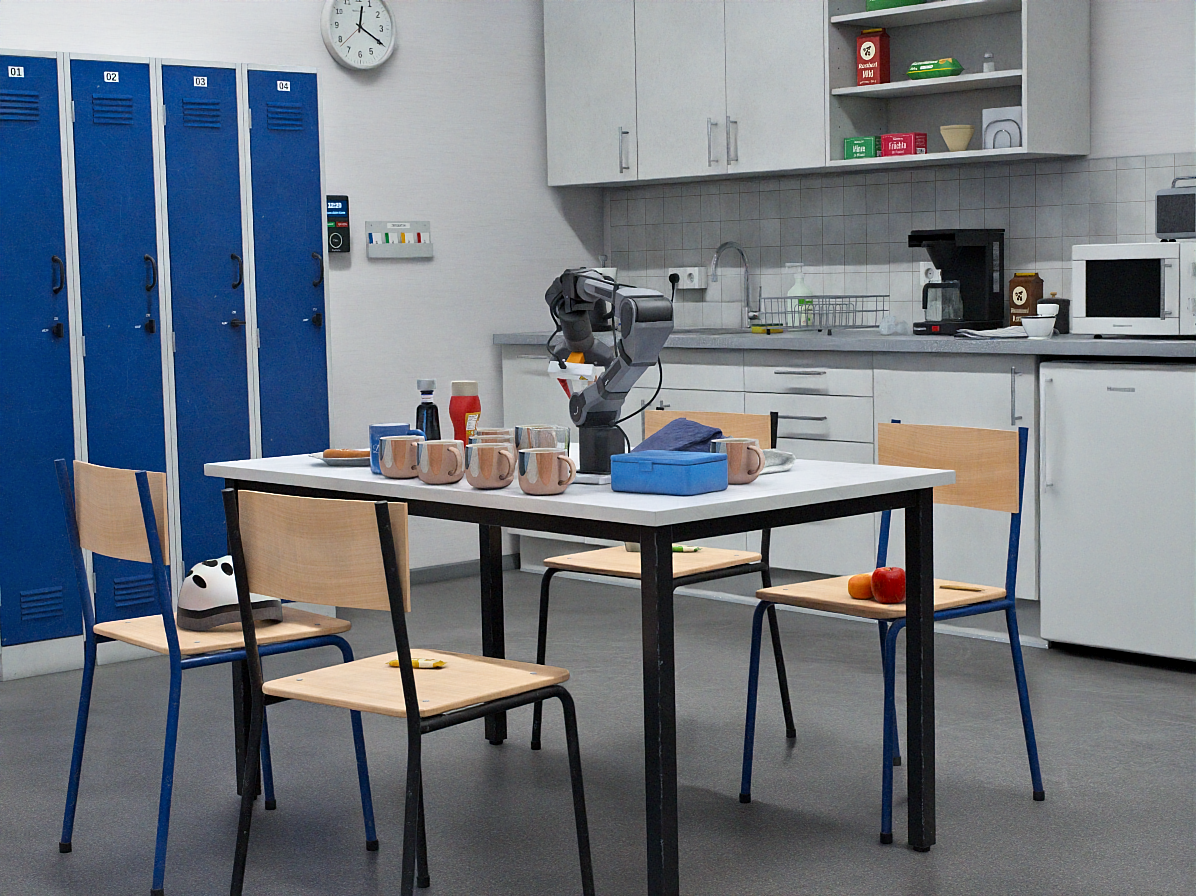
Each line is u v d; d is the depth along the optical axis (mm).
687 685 5464
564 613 6658
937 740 4769
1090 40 6197
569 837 4024
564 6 7479
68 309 5814
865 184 6890
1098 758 4562
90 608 3978
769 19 6728
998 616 5988
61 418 5814
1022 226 6425
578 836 3436
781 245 7199
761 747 4740
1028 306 6278
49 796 4439
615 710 5174
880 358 6164
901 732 4859
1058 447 5692
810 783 4400
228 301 6172
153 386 6011
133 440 5975
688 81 7031
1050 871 3727
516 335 7381
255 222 6224
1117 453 5550
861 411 6237
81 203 5822
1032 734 4195
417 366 7315
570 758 3418
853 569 6311
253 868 3862
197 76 6060
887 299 6858
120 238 5913
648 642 3360
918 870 3752
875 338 6150
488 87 7473
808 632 6211
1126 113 6122
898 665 5670
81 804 4365
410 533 7332
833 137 6586
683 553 4794
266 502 3270
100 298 5878
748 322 7260
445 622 6538
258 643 3799
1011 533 4157
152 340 6001
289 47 6875
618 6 7264
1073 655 5755
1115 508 5568
